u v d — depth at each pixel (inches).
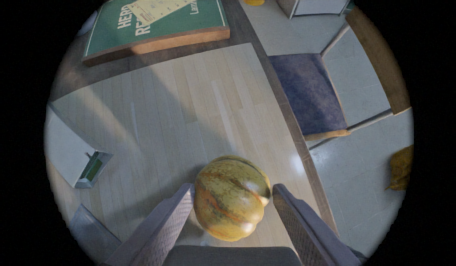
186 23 11.56
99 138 9.92
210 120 10.43
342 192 37.81
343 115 23.03
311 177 9.67
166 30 11.35
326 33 51.63
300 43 49.68
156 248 3.20
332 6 49.26
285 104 10.91
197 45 12.05
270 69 11.62
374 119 18.78
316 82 24.31
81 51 11.92
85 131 10.01
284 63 25.05
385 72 16.00
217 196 5.97
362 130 42.33
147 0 12.33
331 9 50.68
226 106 10.71
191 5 12.16
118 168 9.46
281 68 24.77
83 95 10.73
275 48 48.68
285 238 8.69
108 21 11.73
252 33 12.53
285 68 24.79
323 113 22.94
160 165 9.60
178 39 11.36
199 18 11.73
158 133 10.11
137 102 10.64
